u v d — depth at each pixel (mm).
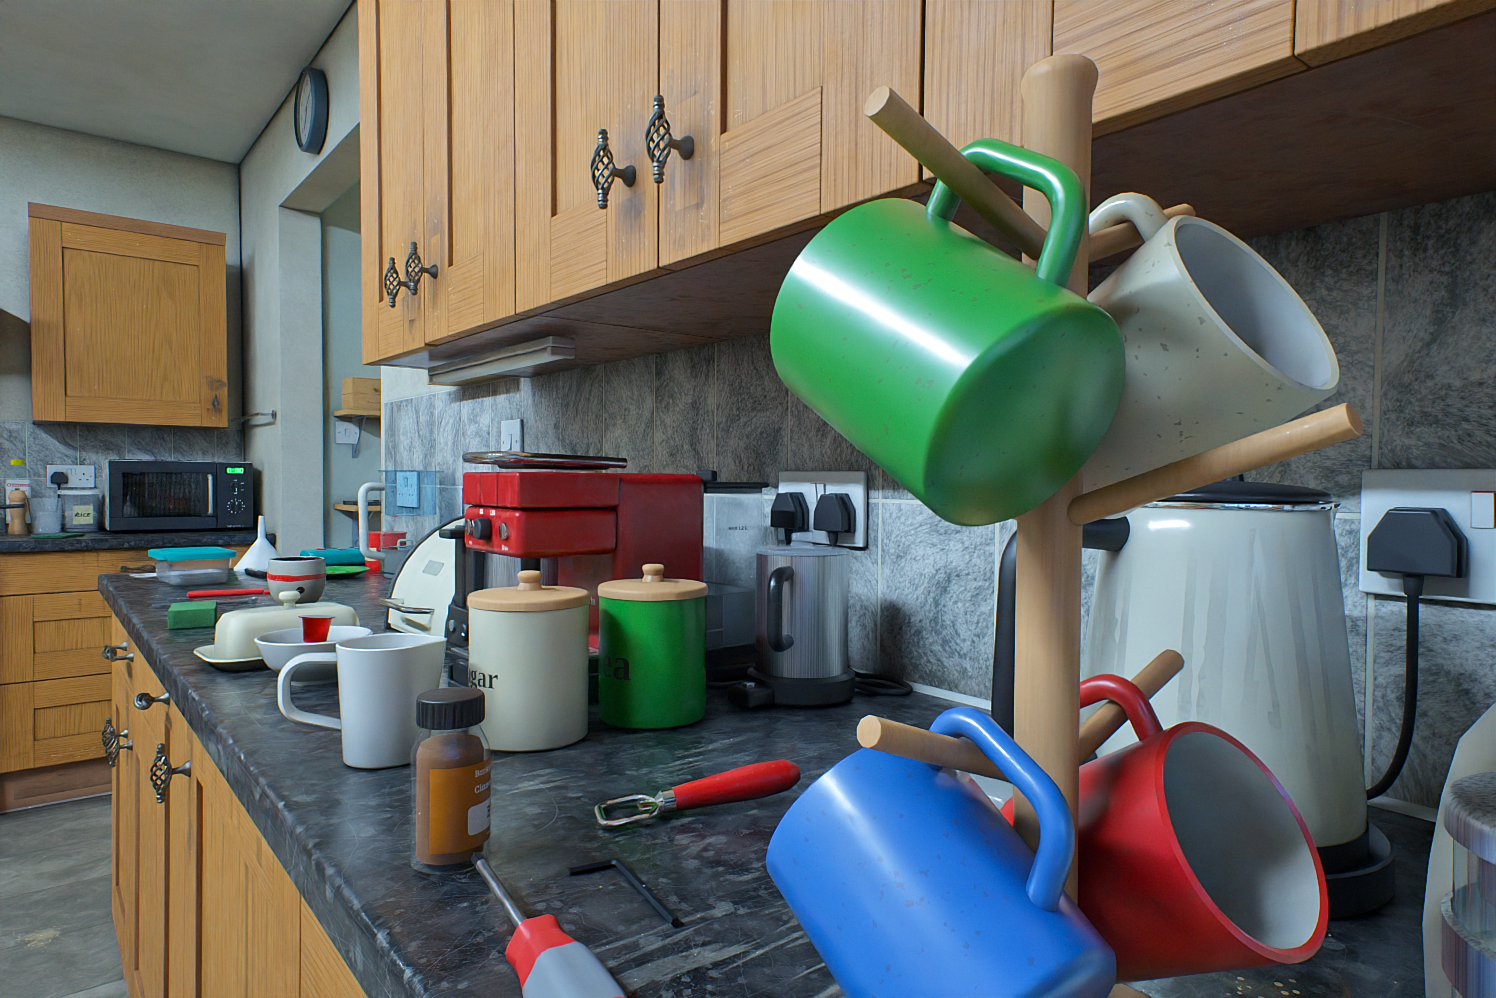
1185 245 337
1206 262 344
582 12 919
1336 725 491
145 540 3212
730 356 1213
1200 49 433
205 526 3511
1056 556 313
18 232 3469
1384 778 619
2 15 2680
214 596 1667
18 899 2456
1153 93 451
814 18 652
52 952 2186
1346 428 248
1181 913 299
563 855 537
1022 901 270
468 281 1148
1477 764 339
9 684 3020
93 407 3367
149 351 3472
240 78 3055
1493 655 589
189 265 3544
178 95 3202
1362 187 578
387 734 690
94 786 3221
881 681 997
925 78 563
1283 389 291
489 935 444
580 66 924
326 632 996
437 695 522
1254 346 347
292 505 3413
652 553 926
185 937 1136
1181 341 295
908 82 574
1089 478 337
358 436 3590
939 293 262
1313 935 309
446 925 454
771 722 830
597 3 895
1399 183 571
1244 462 268
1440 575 584
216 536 3344
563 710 744
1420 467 617
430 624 1188
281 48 2836
